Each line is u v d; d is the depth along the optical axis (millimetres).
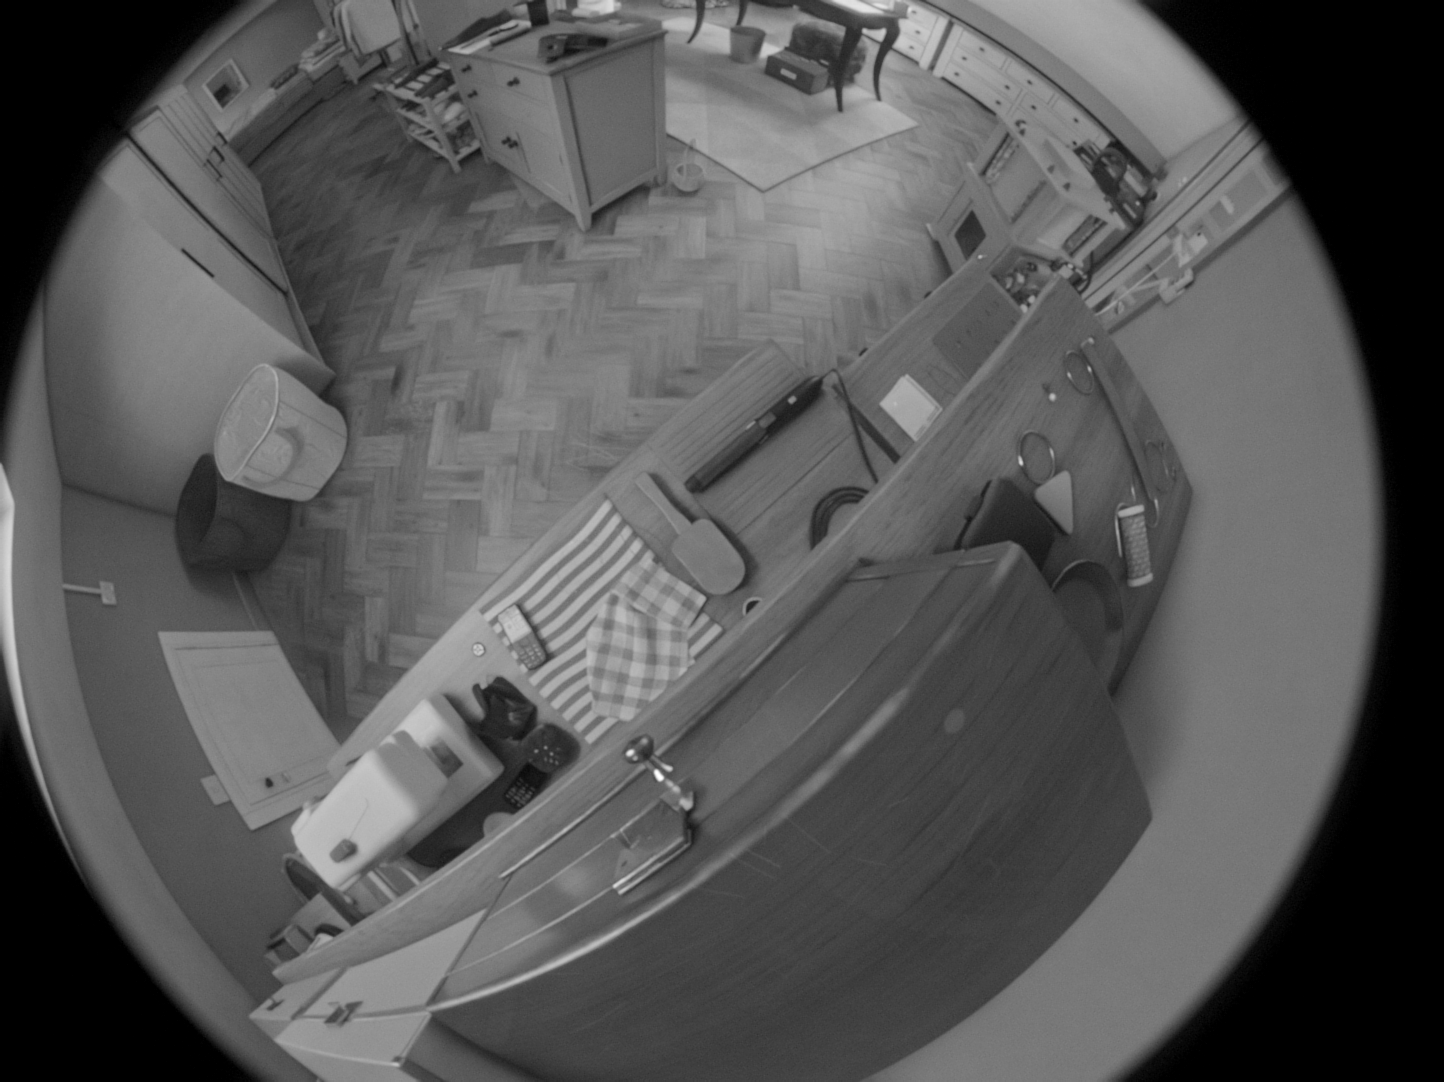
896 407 889
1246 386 203
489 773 701
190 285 626
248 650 1266
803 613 249
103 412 454
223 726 890
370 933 220
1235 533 185
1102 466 273
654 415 1625
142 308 449
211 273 715
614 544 813
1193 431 313
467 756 699
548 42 749
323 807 491
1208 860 58
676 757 218
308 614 1520
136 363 548
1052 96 1319
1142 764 176
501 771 743
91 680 296
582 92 1021
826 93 1875
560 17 896
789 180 1766
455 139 1607
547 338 1651
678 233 1713
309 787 1121
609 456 1608
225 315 875
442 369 1634
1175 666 201
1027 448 272
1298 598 75
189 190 506
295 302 1571
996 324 925
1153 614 263
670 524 821
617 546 813
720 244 1710
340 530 1560
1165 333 486
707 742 202
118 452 620
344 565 1546
